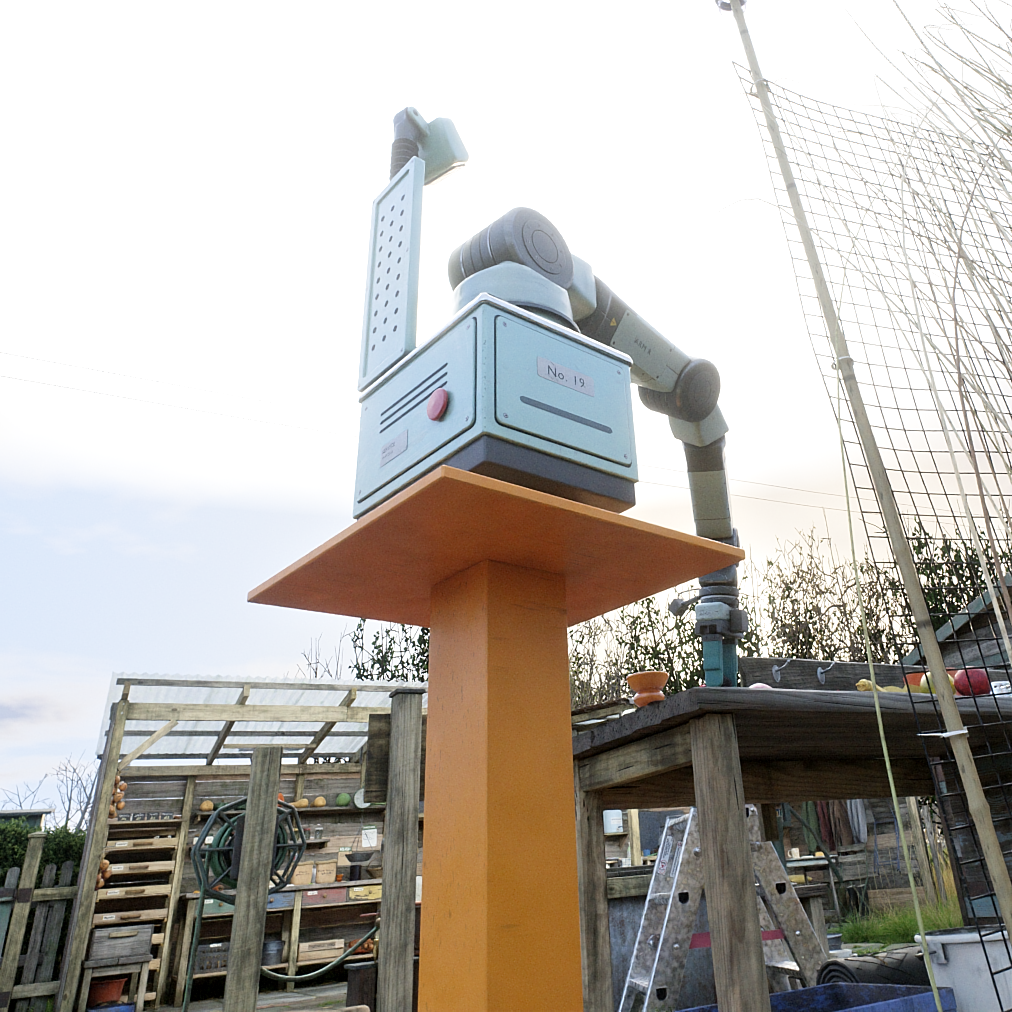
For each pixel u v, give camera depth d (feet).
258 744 27.564
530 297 3.210
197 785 28.550
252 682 24.533
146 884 26.764
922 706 5.140
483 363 2.786
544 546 2.750
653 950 9.625
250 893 9.616
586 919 5.153
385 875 10.522
